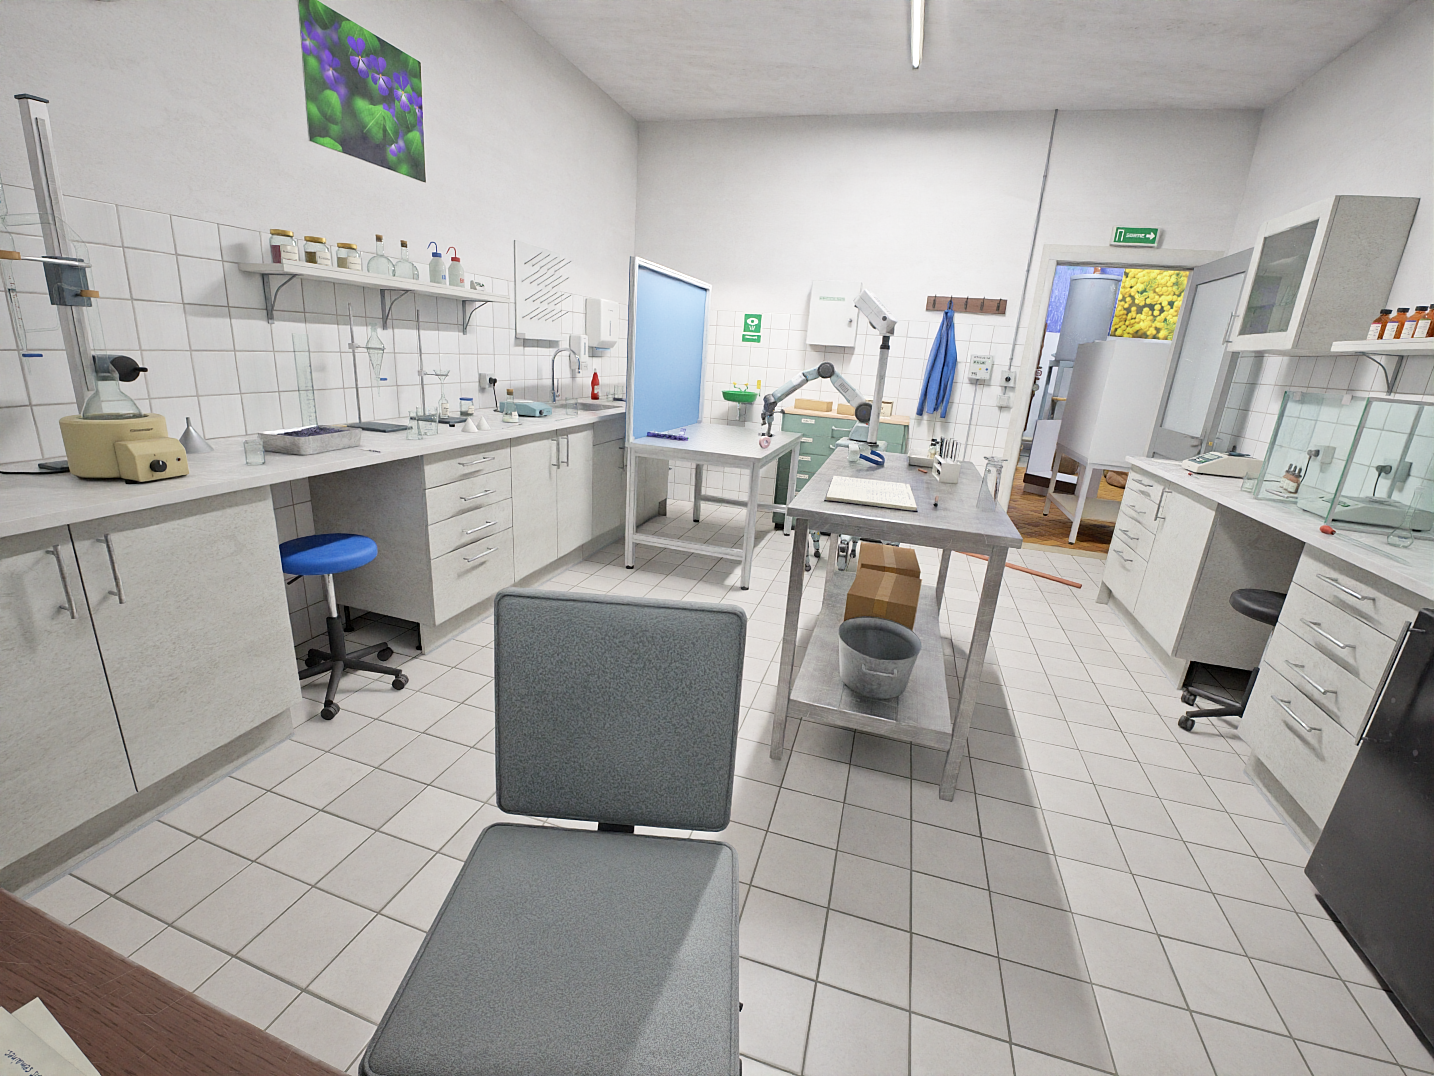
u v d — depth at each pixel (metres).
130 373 1.644
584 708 1.046
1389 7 2.515
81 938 0.537
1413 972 1.252
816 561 4.080
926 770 2.044
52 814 1.322
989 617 1.716
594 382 4.430
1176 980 1.357
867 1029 1.224
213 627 1.622
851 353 4.719
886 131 4.258
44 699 1.284
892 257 4.459
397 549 2.439
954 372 4.420
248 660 1.732
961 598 3.599
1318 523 1.980
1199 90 3.472
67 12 1.551
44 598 1.262
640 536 3.620
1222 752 2.237
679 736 1.050
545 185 3.724
